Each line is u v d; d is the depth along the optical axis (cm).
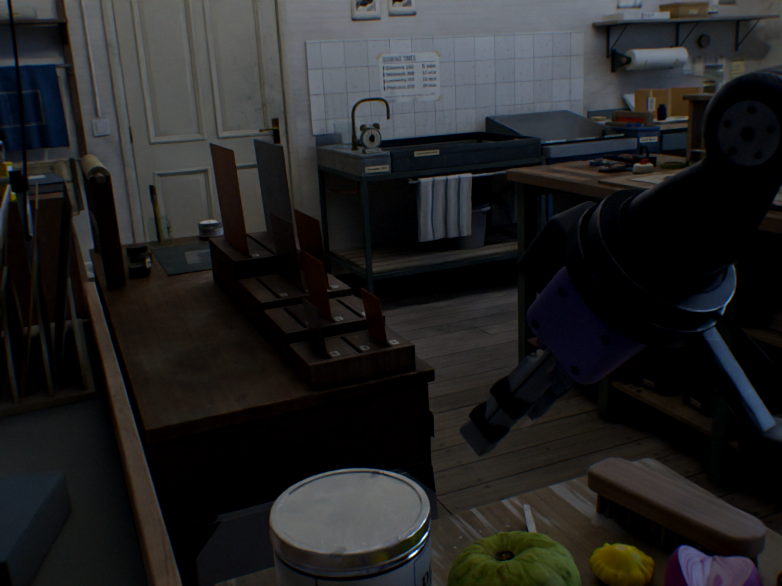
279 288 186.3
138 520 68.4
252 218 480.9
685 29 576.6
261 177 223.0
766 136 25.0
